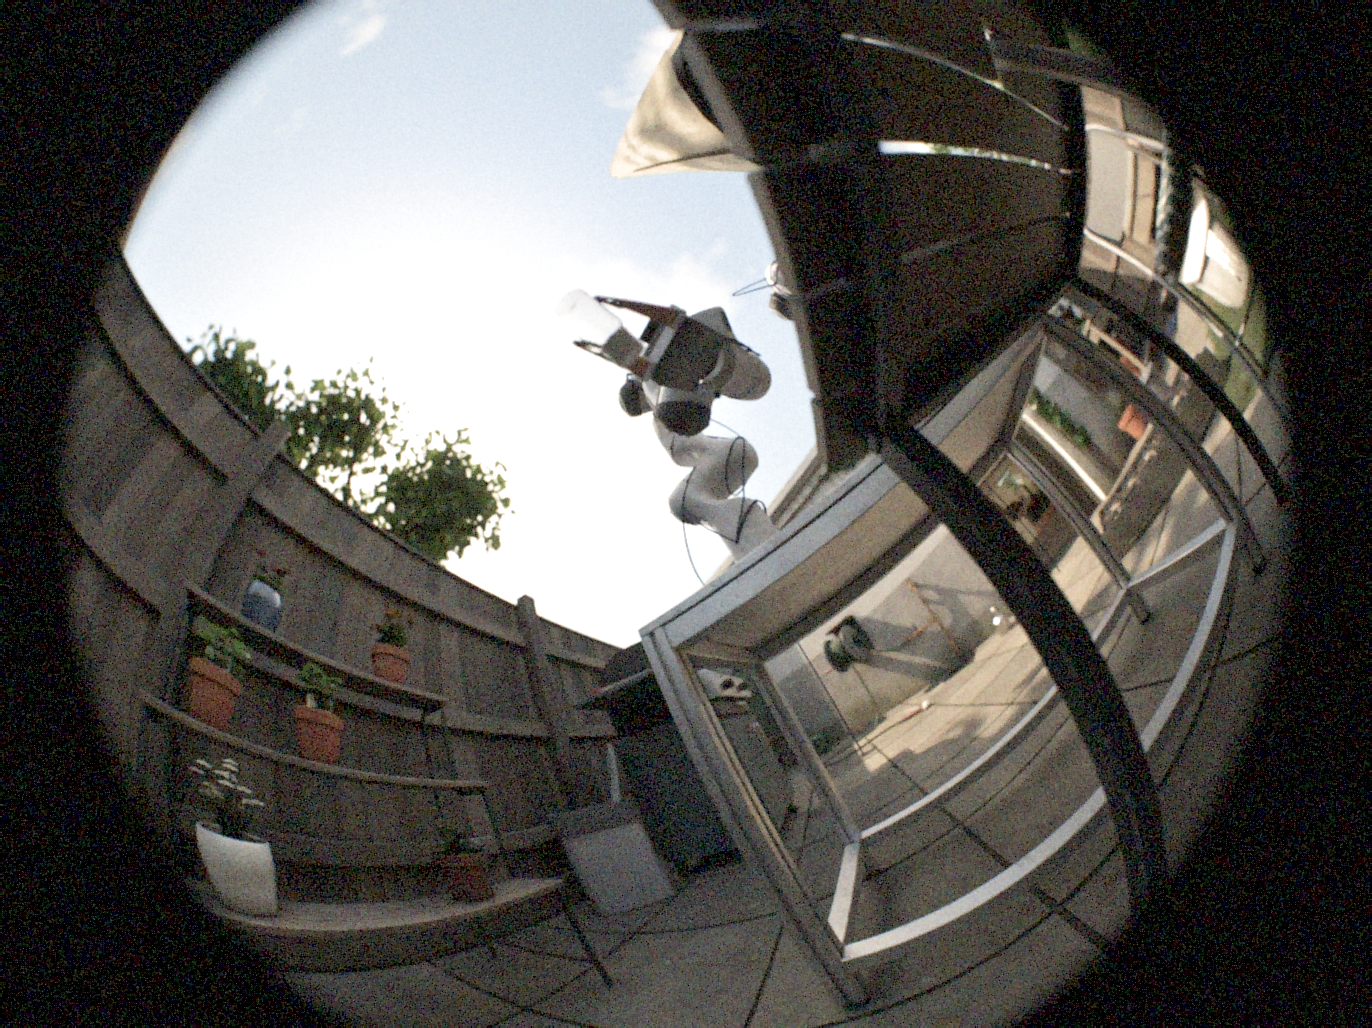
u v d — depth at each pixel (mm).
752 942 253
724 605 433
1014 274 209
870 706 2484
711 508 743
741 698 1549
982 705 843
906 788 695
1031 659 756
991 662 1215
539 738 1285
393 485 4437
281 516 571
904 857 333
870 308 171
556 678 1744
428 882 319
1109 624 267
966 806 355
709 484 785
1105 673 67
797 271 165
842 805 486
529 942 291
